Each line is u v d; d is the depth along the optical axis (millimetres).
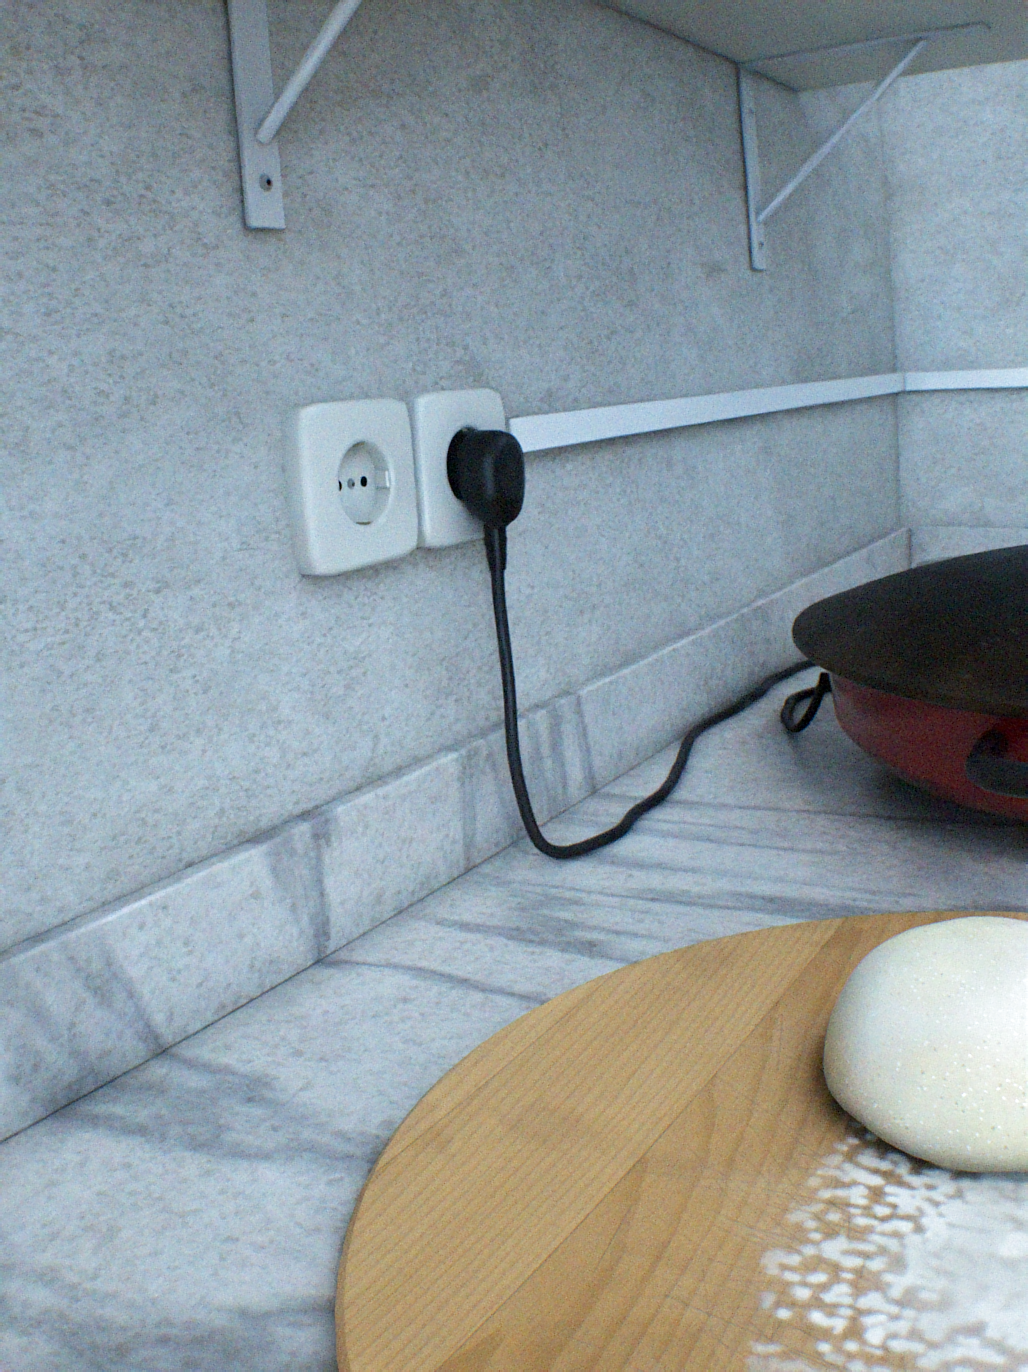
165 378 496
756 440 986
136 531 488
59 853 463
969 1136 325
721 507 934
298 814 570
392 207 606
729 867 630
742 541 969
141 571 491
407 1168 376
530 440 690
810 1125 375
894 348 1299
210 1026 510
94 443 470
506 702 648
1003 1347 262
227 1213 381
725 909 581
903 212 1266
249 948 527
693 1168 361
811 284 1083
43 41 439
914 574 743
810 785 740
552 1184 361
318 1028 502
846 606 730
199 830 521
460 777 648
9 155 431
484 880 645
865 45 872
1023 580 647
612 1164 368
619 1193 353
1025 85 1156
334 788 589
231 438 527
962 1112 328
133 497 486
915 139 1241
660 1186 354
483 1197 358
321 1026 504
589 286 763
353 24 577
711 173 905
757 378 984
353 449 584
